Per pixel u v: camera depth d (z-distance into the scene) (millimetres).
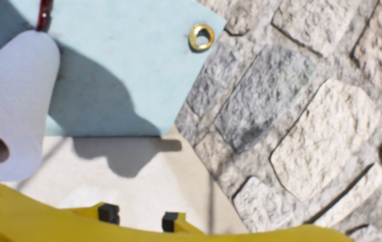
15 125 97
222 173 511
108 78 349
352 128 258
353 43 246
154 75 412
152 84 427
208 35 410
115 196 343
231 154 499
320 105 312
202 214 417
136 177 417
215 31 412
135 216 329
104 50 302
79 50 270
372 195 212
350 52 255
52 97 291
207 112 575
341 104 275
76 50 266
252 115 440
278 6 375
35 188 240
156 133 561
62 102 314
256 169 435
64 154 346
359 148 247
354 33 240
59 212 55
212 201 469
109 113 411
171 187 446
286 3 351
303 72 339
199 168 562
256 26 433
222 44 527
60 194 269
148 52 361
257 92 429
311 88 331
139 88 414
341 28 258
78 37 252
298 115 356
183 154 582
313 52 320
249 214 427
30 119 112
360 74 243
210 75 555
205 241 53
